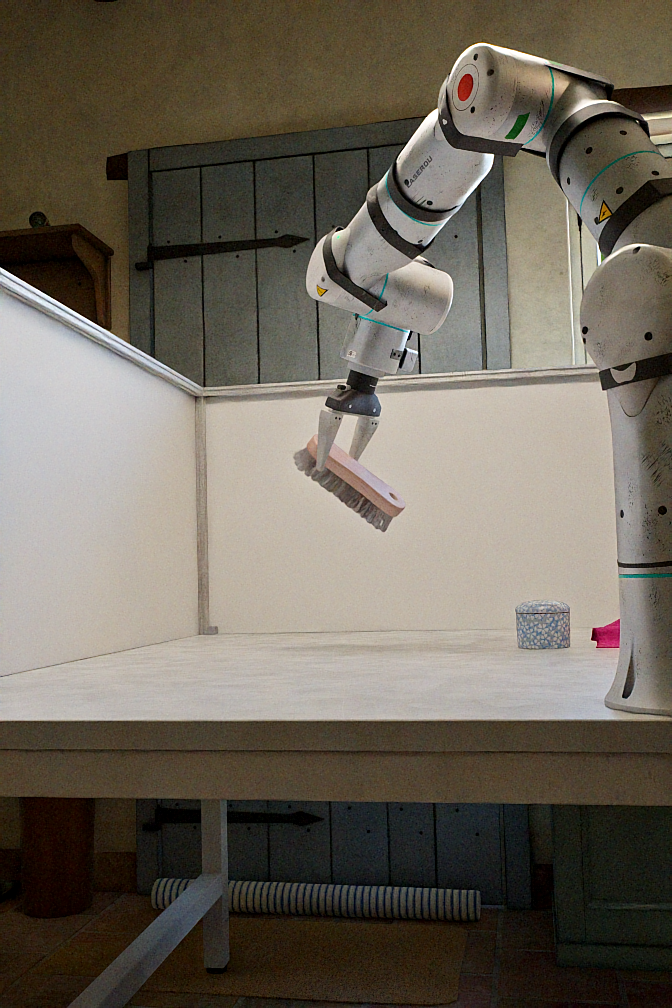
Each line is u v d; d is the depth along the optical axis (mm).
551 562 2120
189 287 2771
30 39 2962
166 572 2033
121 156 2873
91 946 2334
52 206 2914
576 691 1029
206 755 905
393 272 1447
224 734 893
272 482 2239
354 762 880
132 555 1852
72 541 1599
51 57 2945
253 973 2136
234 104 2822
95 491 1696
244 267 2743
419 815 2558
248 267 2741
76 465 1625
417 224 1304
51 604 1517
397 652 1590
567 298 2605
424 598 2163
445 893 2451
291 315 2708
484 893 2514
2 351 1397
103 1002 1517
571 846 2161
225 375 2735
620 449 914
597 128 1060
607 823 2157
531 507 2135
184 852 2673
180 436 2154
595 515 2110
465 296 2618
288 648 1739
